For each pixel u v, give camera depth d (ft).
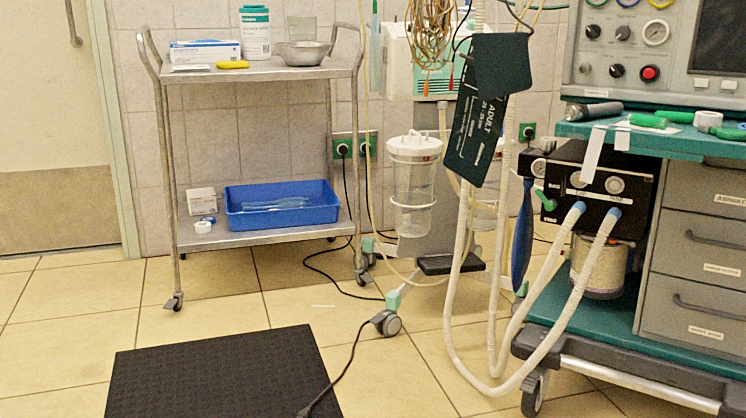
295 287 7.367
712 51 3.985
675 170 4.309
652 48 4.169
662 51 4.142
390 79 6.371
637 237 4.601
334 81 8.094
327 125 8.088
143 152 7.700
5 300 7.046
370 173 8.687
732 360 4.537
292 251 8.359
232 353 6.021
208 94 7.688
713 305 4.443
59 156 7.928
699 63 4.044
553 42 8.817
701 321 4.521
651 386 4.461
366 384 5.588
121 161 7.622
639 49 4.213
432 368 5.824
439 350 6.110
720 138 3.554
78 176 8.074
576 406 5.305
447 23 5.071
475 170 4.928
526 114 9.087
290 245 8.550
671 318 4.632
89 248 8.432
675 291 4.557
